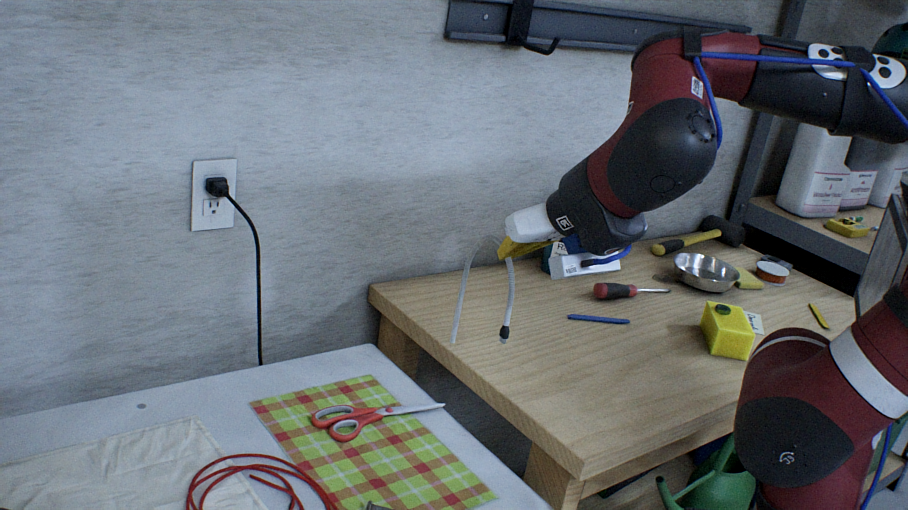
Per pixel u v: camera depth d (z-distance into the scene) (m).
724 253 1.951
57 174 1.059
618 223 0.834
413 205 1.465
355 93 1.295
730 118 1.969
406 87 1.350
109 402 1.098
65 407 1.069
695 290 1.695
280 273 1.349
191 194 1.193
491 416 1.867
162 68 1.089
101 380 1.224
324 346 1.474
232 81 1.160
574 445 1.098
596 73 1.614
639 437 1.140
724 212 2.129
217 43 1.122
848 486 1.021
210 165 1.188
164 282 1.224
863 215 2.138
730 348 1.412
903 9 2.312
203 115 1.154
